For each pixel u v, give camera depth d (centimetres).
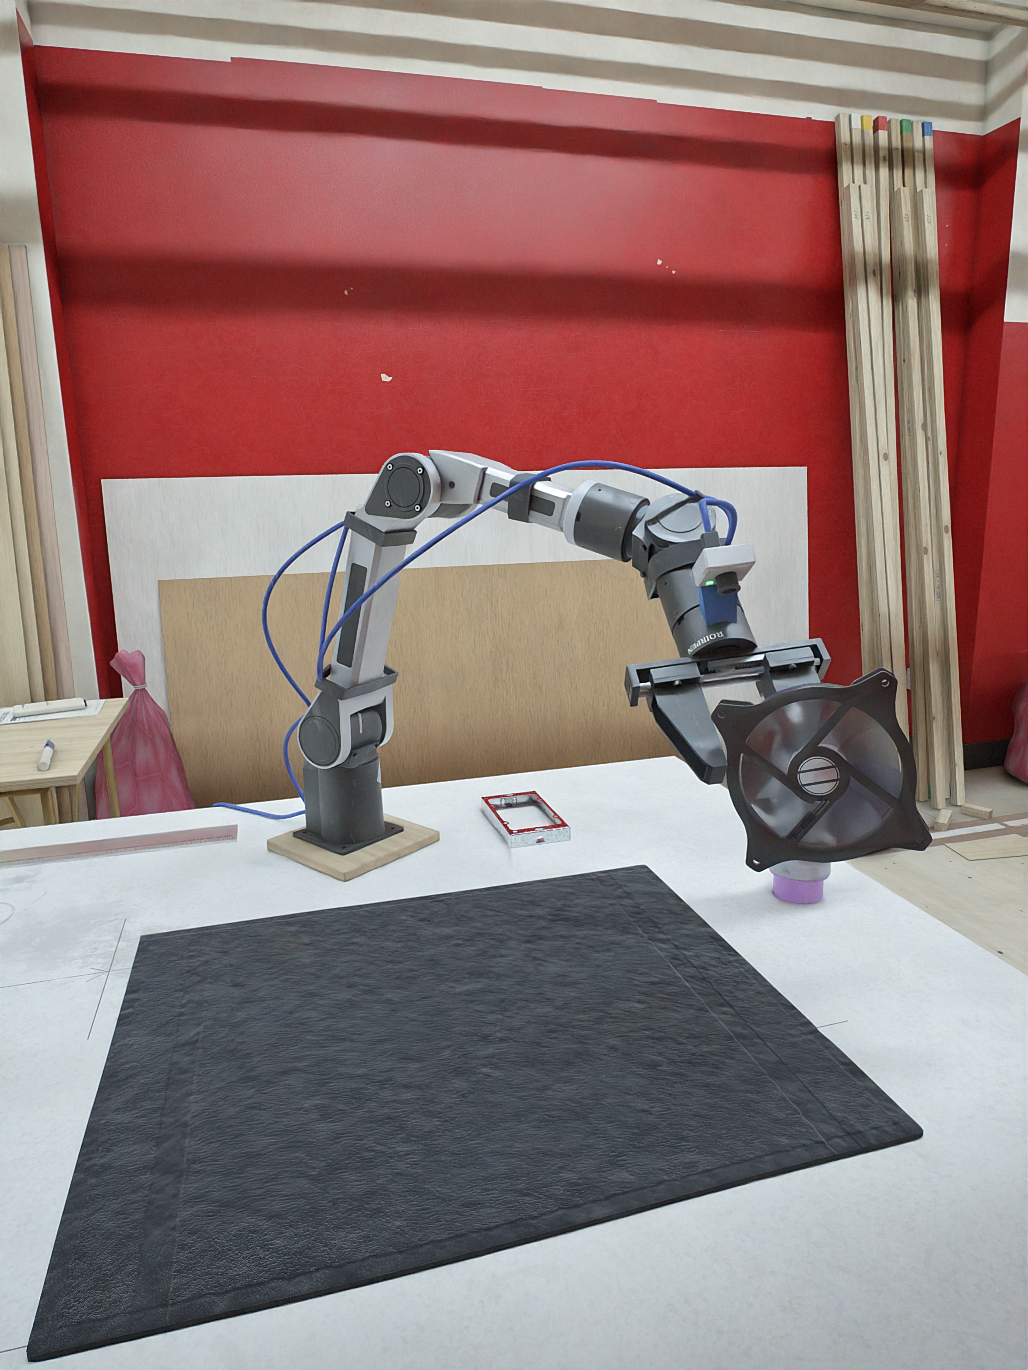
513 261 280.4
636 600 308.0
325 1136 52.5
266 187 257.1
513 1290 42.4
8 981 71.1
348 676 89.6
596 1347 39.4
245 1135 52.7
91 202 245.9
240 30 246.9
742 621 64.8
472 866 91.4
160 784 246.1
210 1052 60.8
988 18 282.8
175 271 255.2
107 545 265.6
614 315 292.8
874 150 303.1
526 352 287.5
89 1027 64.7
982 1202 46.8
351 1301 42.0
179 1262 43.9
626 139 281.9
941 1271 42.8
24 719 181.7
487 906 81.6
